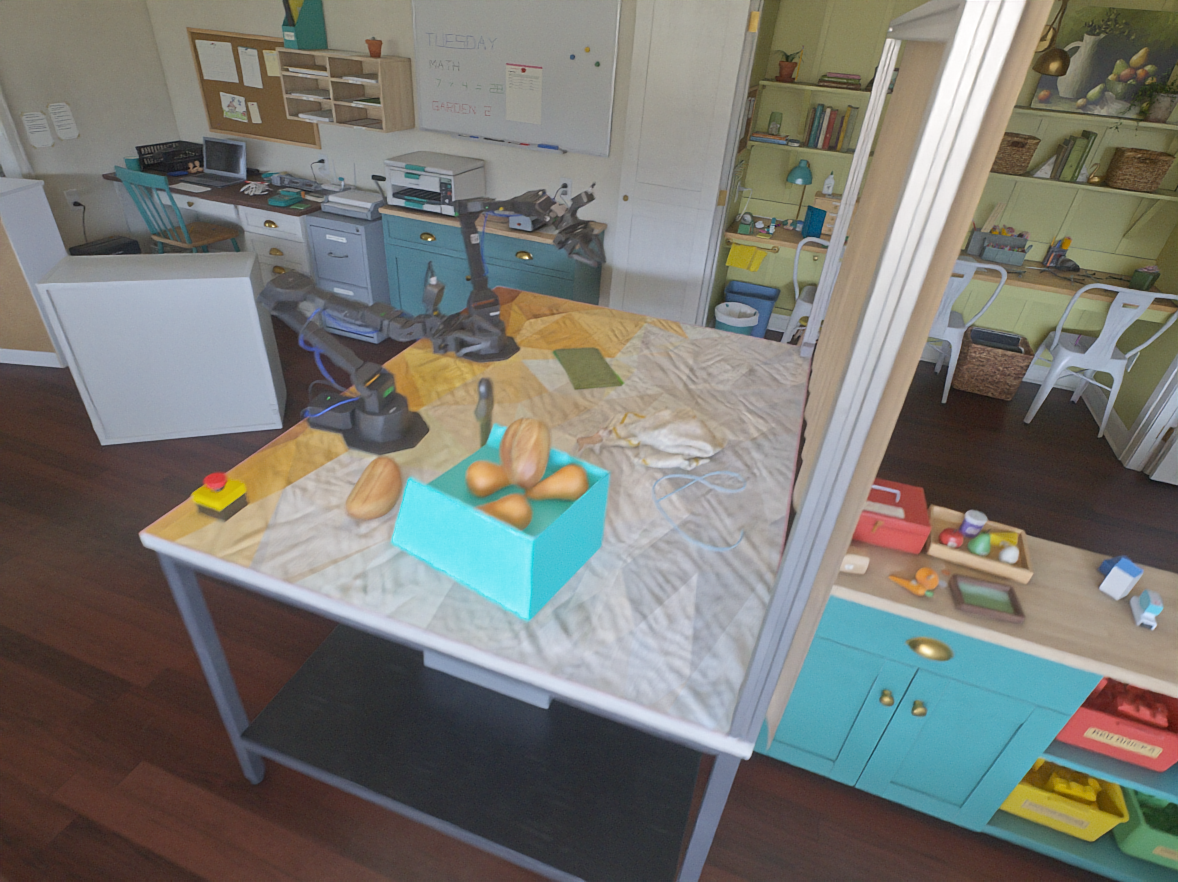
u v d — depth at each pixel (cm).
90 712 190.8
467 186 369.1
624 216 364.9
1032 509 310.0
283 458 151.0
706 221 350.5
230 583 235.5
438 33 358.8
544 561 112.7
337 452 154.5
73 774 175.8
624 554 132.5
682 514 144.6
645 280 380.1
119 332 276.7
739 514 146.1
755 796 184.4
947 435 362.8
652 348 216.3
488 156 385.1
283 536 129.6
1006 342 411.2
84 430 307.0
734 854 171.1
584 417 176.2
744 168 411.6
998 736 155.3
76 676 200.1
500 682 177.8
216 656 149.7
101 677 200.5
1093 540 293.6
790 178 400.0
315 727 167.6
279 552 125.9
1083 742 155.7
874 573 150.6
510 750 166.3
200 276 275.6
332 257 384.4
